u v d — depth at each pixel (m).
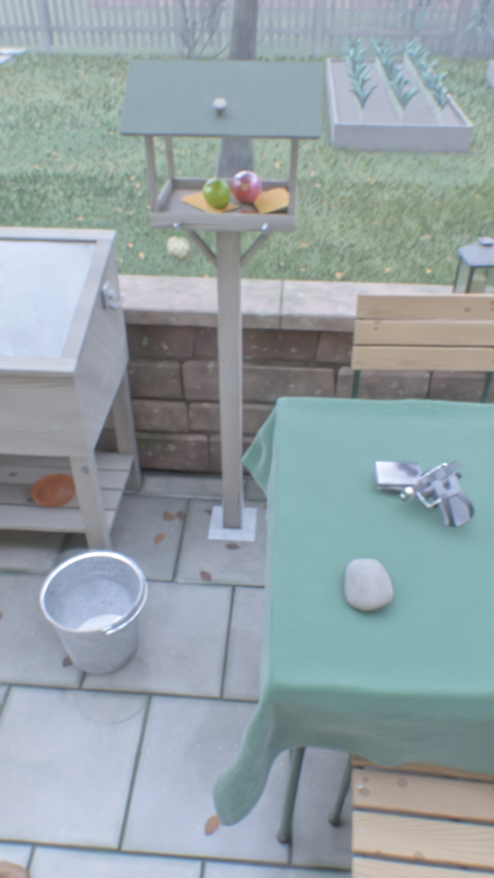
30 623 2.048
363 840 1.161
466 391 2.253
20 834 1.584
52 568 2.217
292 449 1.532
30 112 6.861
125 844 1.567
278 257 4.184
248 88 1.427
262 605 2.099
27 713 1.820
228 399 1.994
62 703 1.843
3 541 2.311
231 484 2.212
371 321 1.885
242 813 1.175
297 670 1.087
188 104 1.419
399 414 1.635
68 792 1.659
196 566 2.223
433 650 1.122
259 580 2.177
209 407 2.378
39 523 2.128
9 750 1.741
